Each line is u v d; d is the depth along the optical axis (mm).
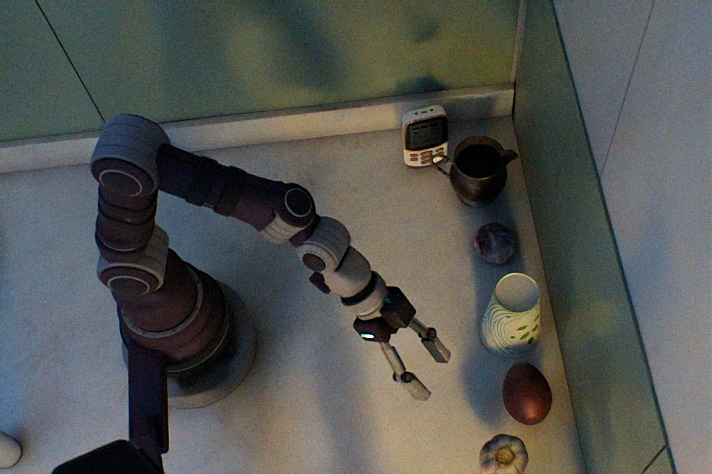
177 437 1034
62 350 1107
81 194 1231
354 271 761
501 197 1164
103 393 1071
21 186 1248
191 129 1203
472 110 1213
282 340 1086
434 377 1042
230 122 1197
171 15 1026
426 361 1054
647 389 687
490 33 1095
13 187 1248
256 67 1118
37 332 1123
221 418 1041
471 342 1061
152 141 690
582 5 779
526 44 1054
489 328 1025
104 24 1030
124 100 1157
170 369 975
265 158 1233
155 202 761
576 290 915
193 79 1130
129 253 812
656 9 582
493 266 1112
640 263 683
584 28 780
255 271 1140
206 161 708
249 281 1133
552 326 1062
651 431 688
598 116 764
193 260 1158
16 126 1188
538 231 1108
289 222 720
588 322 874
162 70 1110
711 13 491
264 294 1121
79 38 1048
